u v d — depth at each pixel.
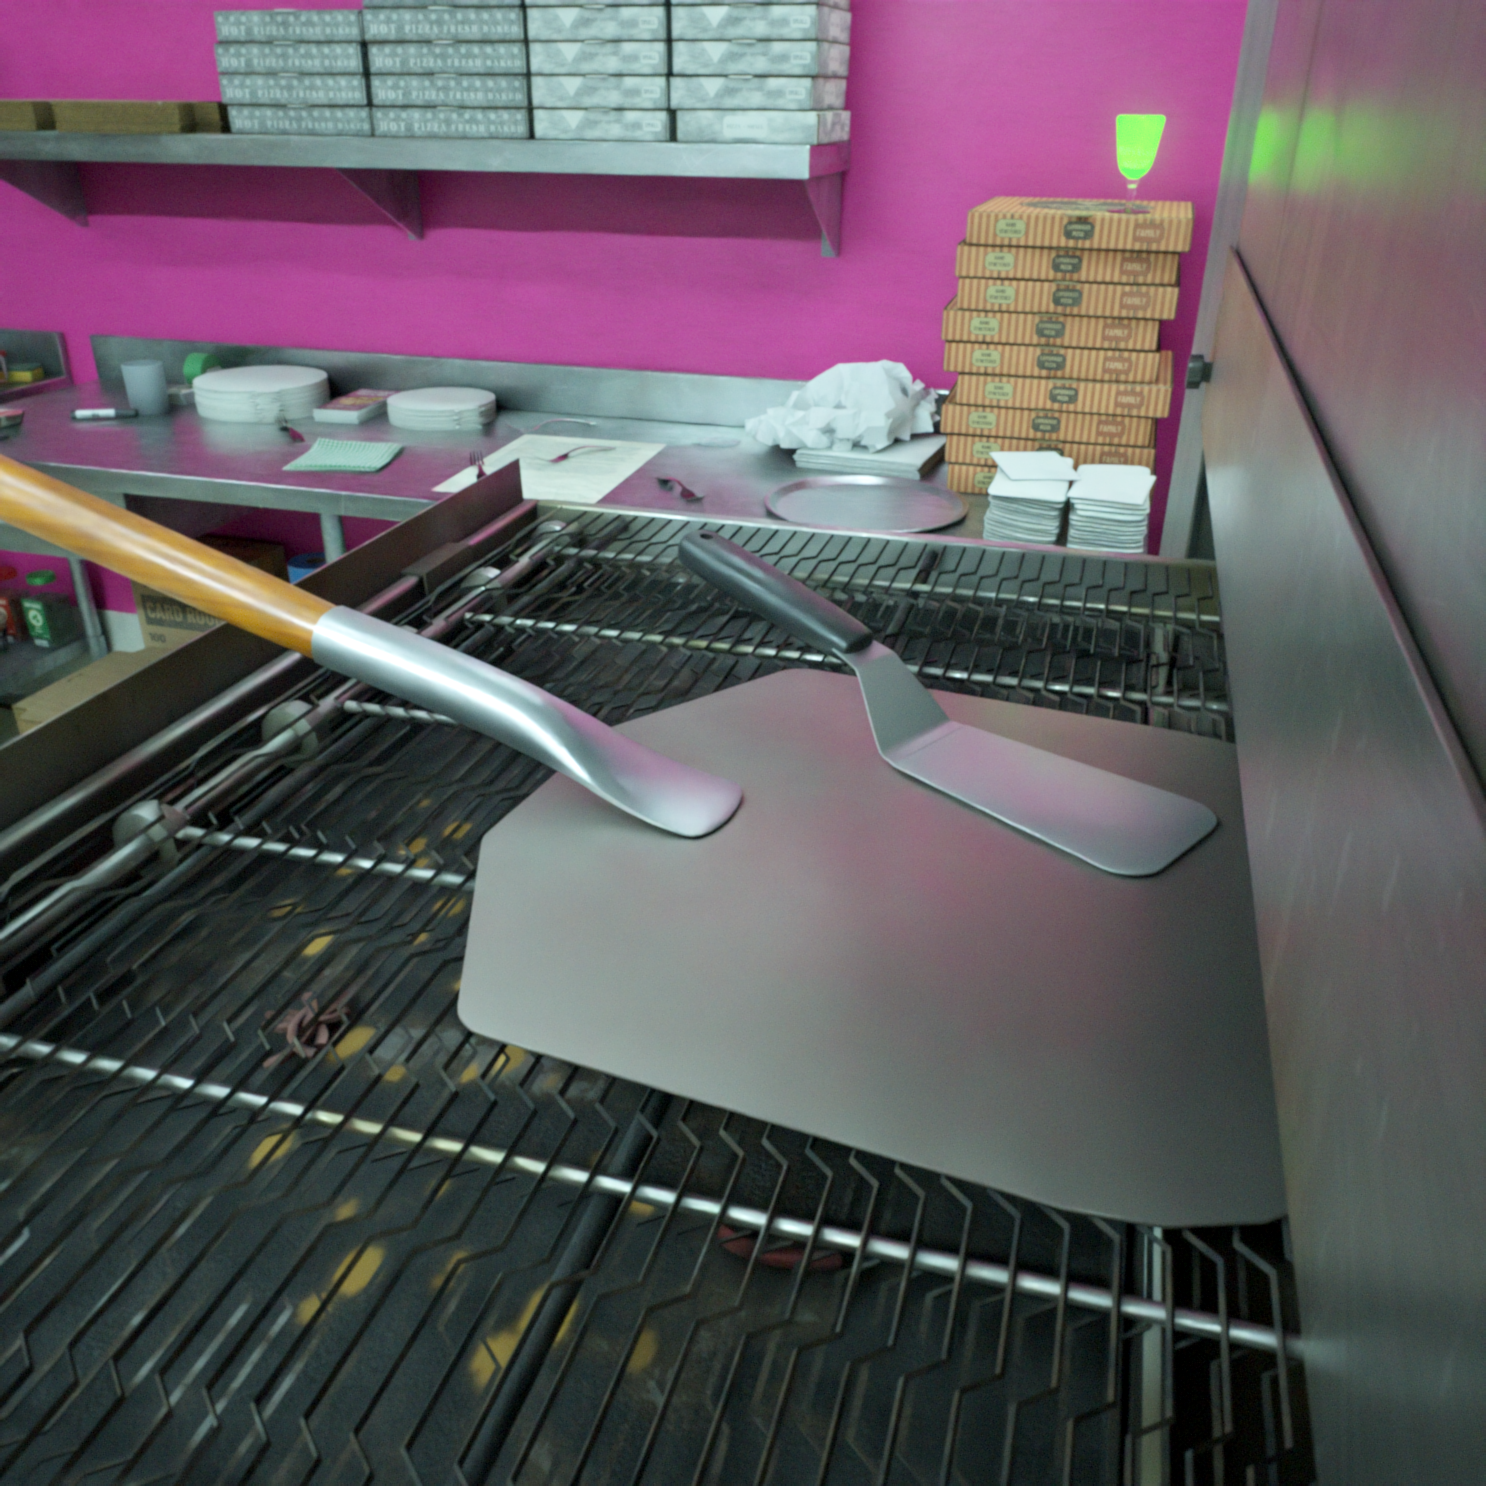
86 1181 0.436
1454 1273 0.144
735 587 0.615
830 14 2.097
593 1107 0.429
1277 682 0.336
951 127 2.326
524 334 2.727
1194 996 0.421
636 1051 0.395
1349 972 0.213
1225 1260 0.445
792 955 0.439
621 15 2.104
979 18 2.240
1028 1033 0.404
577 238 2.607
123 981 0.534
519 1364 0.309
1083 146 2.280
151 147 2.429
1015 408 2.154
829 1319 0.355
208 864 0.516
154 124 2.410
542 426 2.651
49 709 2.768
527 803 0.532
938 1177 0.402
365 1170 0.442
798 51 2.050
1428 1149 0.159
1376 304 0.294
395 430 2.611
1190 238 1.967
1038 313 2.076
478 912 0.461
